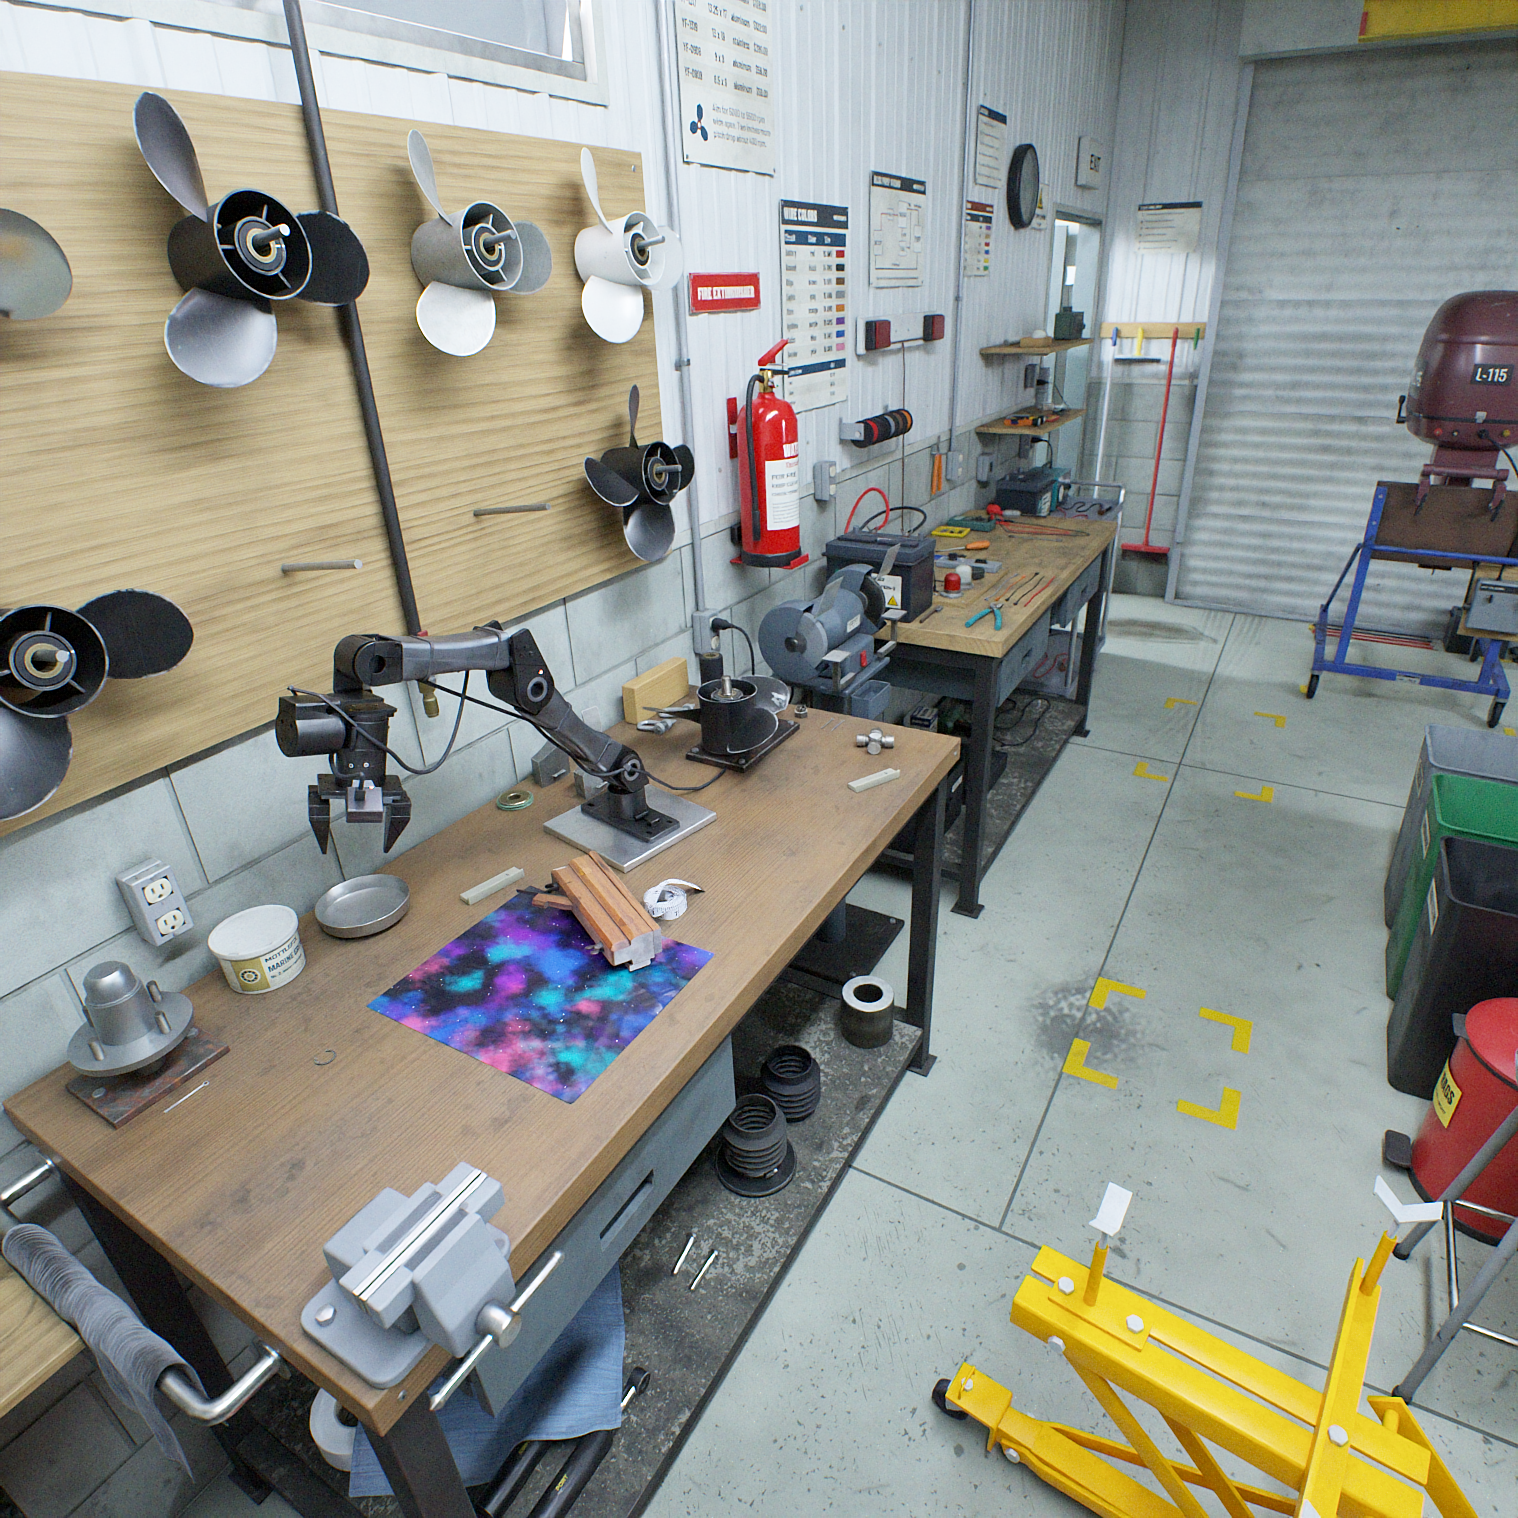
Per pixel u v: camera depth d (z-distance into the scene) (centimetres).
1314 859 304.5
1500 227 408.2
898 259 281.6
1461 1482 143.1
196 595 119.3
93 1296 93.3
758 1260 170.6
